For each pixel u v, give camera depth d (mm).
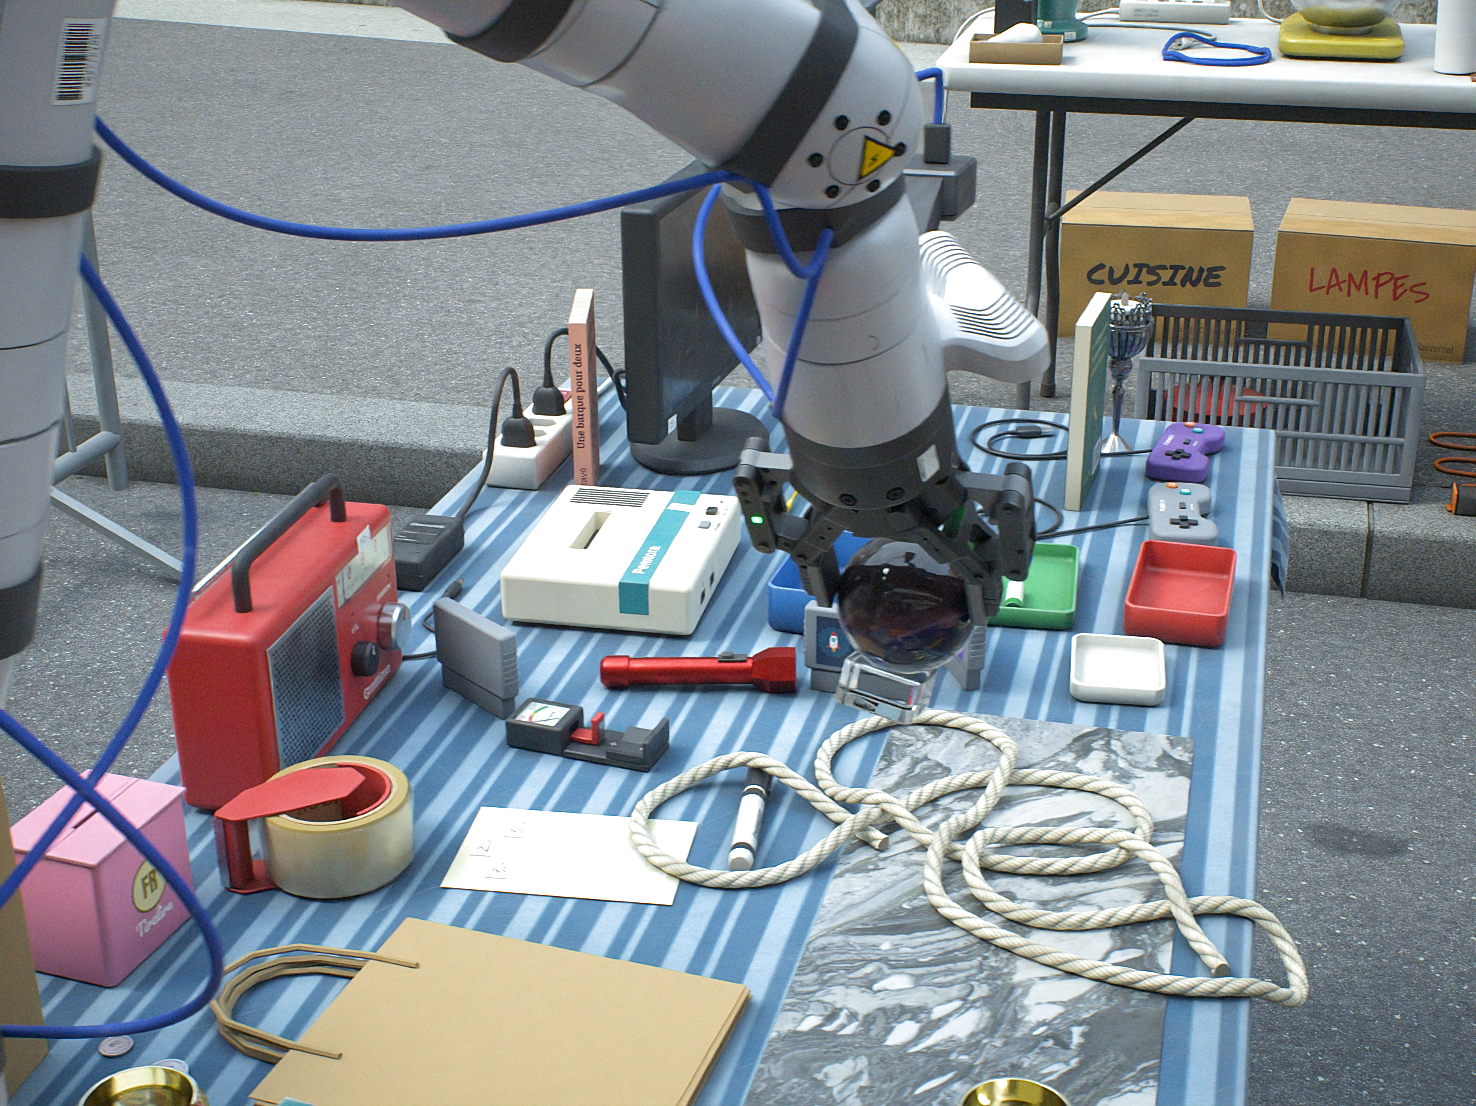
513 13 633
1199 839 1337
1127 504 1876
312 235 716
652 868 1305
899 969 1202
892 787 1399
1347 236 4177
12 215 540
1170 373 3498
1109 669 1557
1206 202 4443
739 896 1278
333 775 1309
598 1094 1079
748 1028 1153
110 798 1219
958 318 862
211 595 1364
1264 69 3244
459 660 1514
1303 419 3479
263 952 1197
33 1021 1117
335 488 1467
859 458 857
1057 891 1279
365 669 1461
